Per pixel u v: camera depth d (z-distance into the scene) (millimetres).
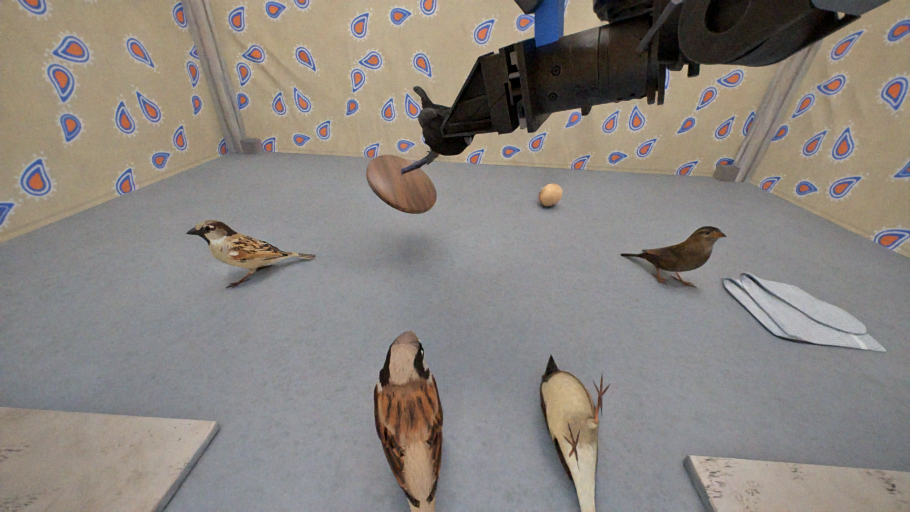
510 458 262
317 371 323
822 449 280
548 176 886
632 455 268
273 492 235
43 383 300
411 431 222
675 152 920
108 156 632
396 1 775
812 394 326
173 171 770
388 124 917
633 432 284
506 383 321
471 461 258
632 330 392
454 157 955
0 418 261
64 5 553
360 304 410
